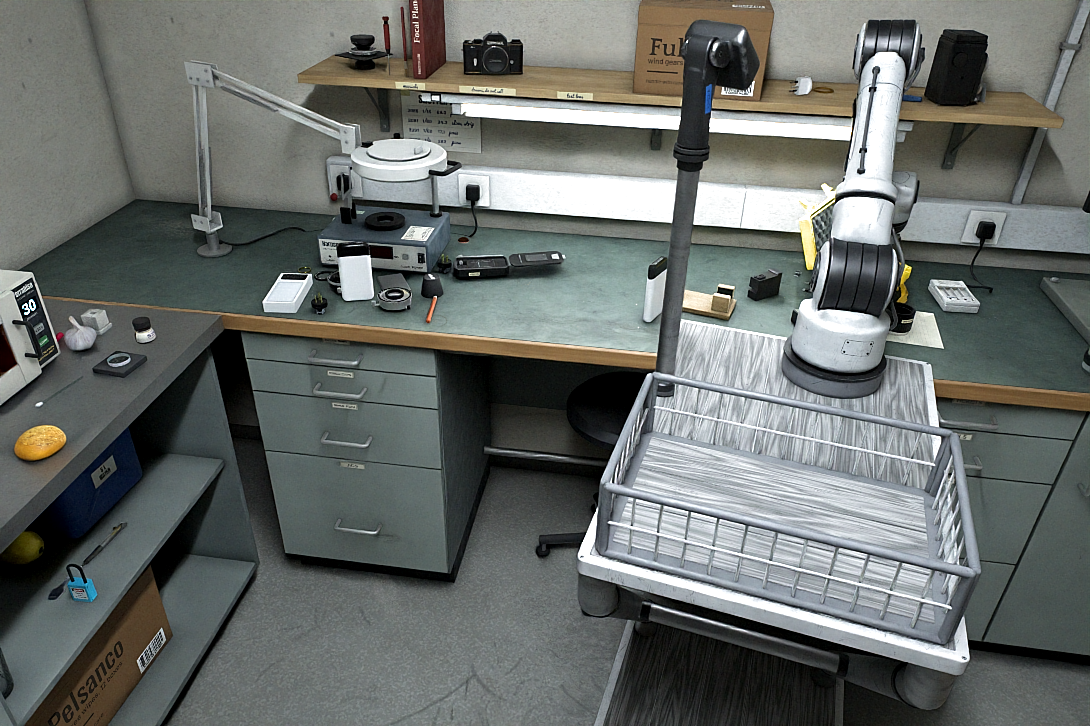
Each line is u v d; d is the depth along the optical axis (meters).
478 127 2.115
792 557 1.032
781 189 2.068
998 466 1.738
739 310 1.873
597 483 2.654
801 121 1.781
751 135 2.031
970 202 2.018
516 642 2.106
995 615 1.960
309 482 2.052
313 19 2.035
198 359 1.841
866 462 1.221
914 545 1.056
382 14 2.005
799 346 1.384
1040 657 2.105
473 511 2.457
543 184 2.126
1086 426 1.658
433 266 2.034
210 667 2.020
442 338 1.741
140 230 2.178
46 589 1.631
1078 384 1.636
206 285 1.912
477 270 1.959
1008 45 1.848
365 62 1.916
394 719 1.910
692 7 1.696
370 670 2.023
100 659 1.713
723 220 2.108
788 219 2.083
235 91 1.789
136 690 1.839
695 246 2.182
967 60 1.711
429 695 1.967
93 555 1.700
